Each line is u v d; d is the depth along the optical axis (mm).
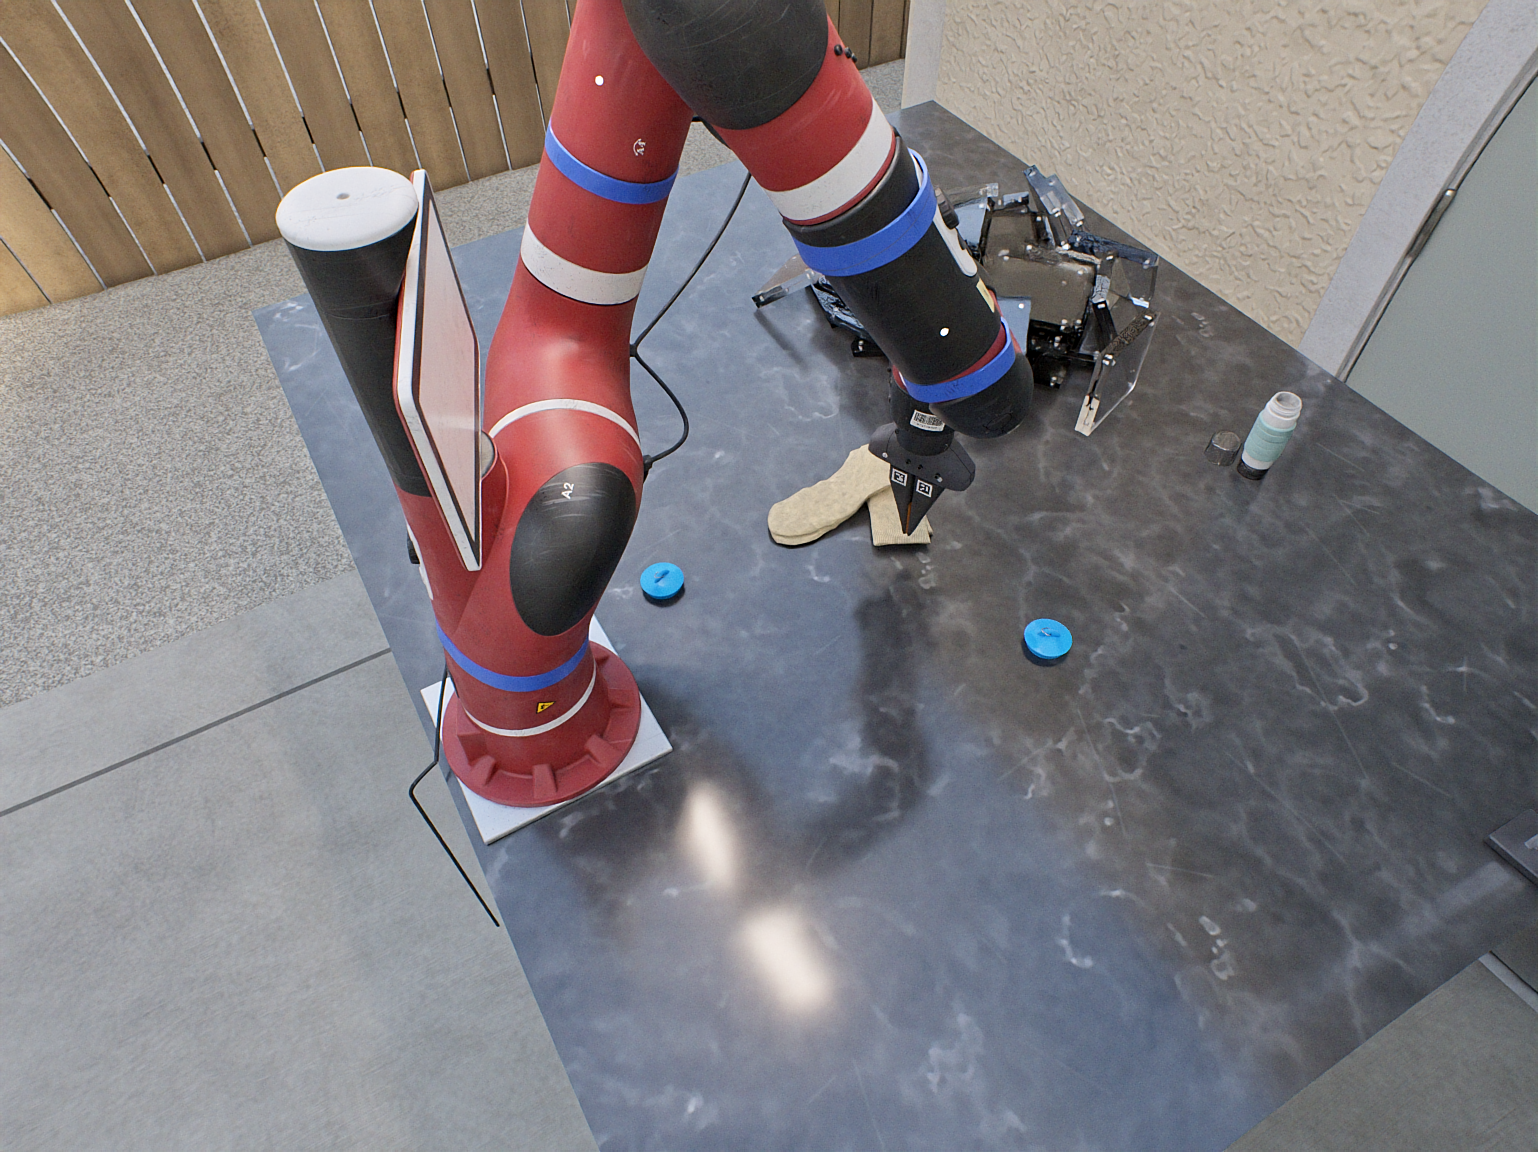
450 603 825
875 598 1167
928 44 2051
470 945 1779
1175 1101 830
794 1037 868
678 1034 871
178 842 1910
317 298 603
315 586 2302
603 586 822
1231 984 889
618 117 728
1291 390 1383
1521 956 1685
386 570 1207
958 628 1138
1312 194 1427
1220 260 1616
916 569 1194
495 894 952
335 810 1948
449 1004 1716
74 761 2025
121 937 1797
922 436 1005
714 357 1451
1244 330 1467
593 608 839
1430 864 954
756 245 1627
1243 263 1579
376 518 1261
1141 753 1035
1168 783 1013
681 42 540
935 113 1890
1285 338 1567
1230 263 1601
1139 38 1576
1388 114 1293
